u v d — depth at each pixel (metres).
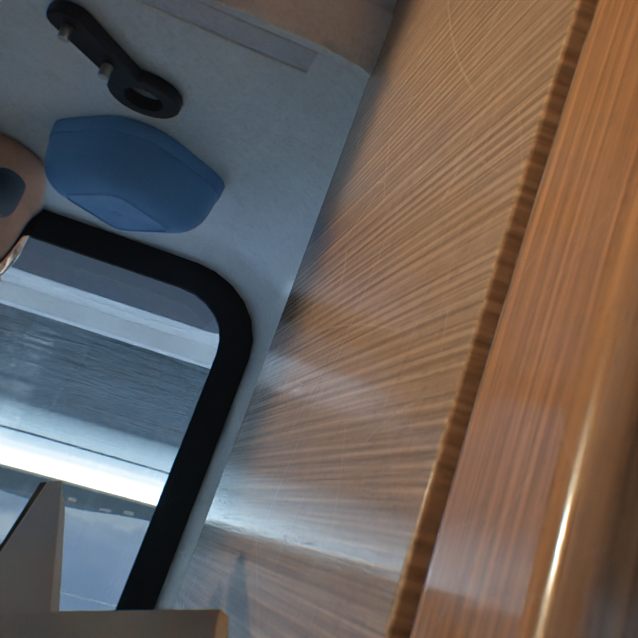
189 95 0.468
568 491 0.107
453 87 0.239
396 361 0.189
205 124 0.495
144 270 0.751
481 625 0.113
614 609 0.102
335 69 0.401
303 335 0.300
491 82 0.207
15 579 0.186
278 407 0.291
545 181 0.151
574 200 0.137
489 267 0.159
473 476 0.131
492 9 0.234
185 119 0.497
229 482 0.321
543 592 0.104
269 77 0.427
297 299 0.340
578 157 0.142
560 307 0.126
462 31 0.256
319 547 0.188
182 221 0.553
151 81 0.453
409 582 0.142
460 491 0.133
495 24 0.224
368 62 0.391
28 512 0.214
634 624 0.103
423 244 0.205
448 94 0.241
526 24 0.199
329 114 0.439
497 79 0.203
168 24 0.407
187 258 0.761
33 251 1.317
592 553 0.104
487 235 0.167
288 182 0.531
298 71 0.414
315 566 0.186
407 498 0.152
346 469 0.192
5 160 0.587
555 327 0.125
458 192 0.196
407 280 0.206
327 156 0.475
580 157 0.141
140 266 0.750
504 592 0.110
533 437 0.119
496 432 0.130
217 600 0.262
